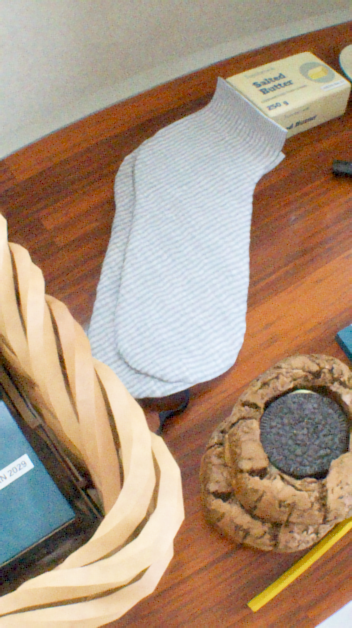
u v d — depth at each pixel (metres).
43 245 0.394
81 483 0.303
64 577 0.112
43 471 0.223
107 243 0.392
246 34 0.512
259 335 0.353
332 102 0.422
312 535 0.246
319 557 0.285
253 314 0.360
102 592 0.120
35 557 0.232
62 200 0.414
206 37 0.489
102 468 0.125
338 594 0.273
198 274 0.367
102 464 0.126
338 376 0.255
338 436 0.242
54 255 0.390
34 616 0.107
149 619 0.273
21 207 0.413
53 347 0.141
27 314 0.142
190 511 0.303
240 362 0.345
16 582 0.257
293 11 0.514
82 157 0.434
